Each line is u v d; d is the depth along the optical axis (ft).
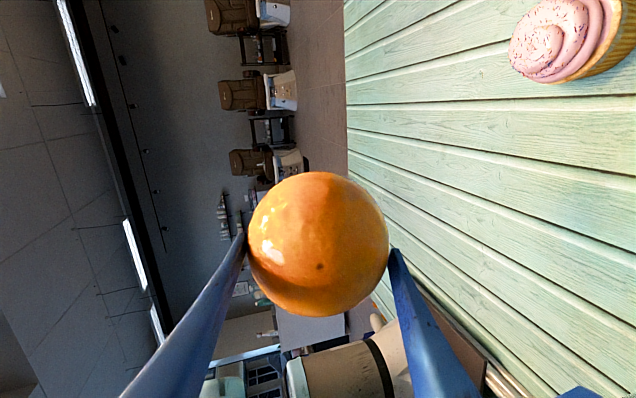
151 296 21.929
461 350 1.115
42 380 11.732
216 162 21.765
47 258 12.952
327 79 10.207
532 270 0.869
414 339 0.343
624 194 0.629
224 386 0.838
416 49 1.267
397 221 1.654
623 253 0.645
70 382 13.295
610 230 0.663
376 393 1.147
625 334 0.662
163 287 23.682
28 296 11.626
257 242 0.408
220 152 21.620
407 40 1.322
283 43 17.725
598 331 0.716
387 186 1.715
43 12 15.128
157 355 0.276
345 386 1.136
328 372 1.166
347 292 0.391
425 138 1.292
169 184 21.342
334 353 1.252
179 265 23.472
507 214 0.927
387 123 1.610
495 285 1.016
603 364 0.716
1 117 11.541
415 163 1.396
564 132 0.729
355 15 1.820
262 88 16.967
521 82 0.821
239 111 19.137
